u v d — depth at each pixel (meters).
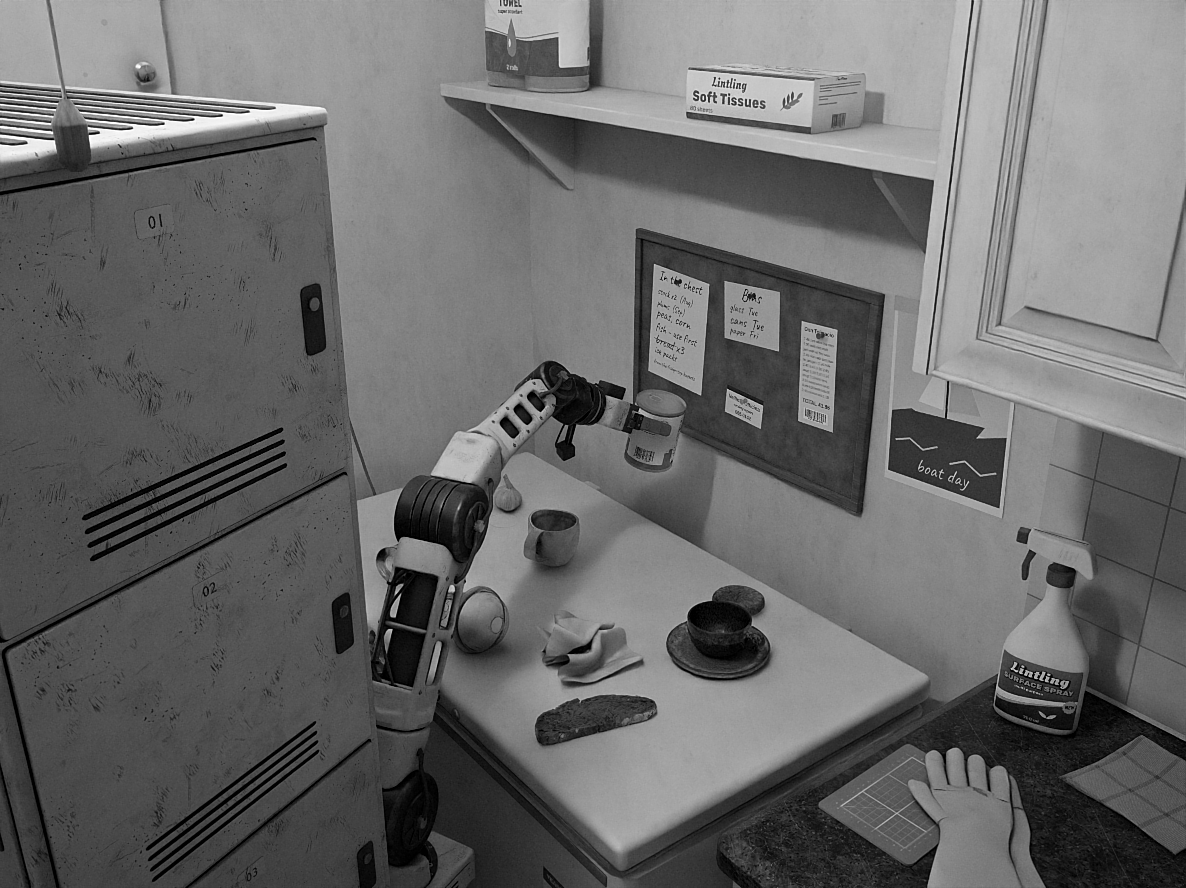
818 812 1.350
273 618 1.006
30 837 0.835
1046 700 1.468
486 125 2.269
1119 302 1.048
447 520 1.458
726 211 1.928
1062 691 1.454
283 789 1.065
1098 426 1.091
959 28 1.111
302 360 0.972
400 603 1.489
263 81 1.975
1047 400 1.134
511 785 1.584
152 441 0.852
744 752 1.547
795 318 1.847
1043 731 1.486
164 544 0.882
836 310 1.773
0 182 0.715
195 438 0.887
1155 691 1.490
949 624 1.753
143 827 0.923
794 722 1.608
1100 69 1.011
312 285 0.962
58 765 0.838
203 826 0.982
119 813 0.898
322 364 0.994
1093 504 1.498
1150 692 1.496
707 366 2.047
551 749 1.552
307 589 1.037
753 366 1.952
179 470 0.880
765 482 2.011
